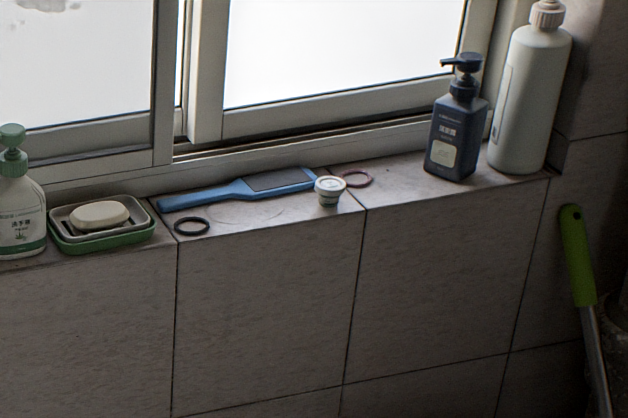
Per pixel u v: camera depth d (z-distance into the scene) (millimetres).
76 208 1615
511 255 1756
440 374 1848
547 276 1795
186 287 1644
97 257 1583
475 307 1793
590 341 1725
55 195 1661
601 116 1663
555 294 1818
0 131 1503
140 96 1614
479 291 1778
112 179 1670
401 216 1670
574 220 1715
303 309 1715
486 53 1755
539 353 1875
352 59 1718
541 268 1783
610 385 1769
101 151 1643
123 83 1598
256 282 1669
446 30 1732
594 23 1593
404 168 1734
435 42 1737
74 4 1523
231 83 1690
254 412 1797
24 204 1542
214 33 1631
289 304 1704
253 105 1713
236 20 1641
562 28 1651
